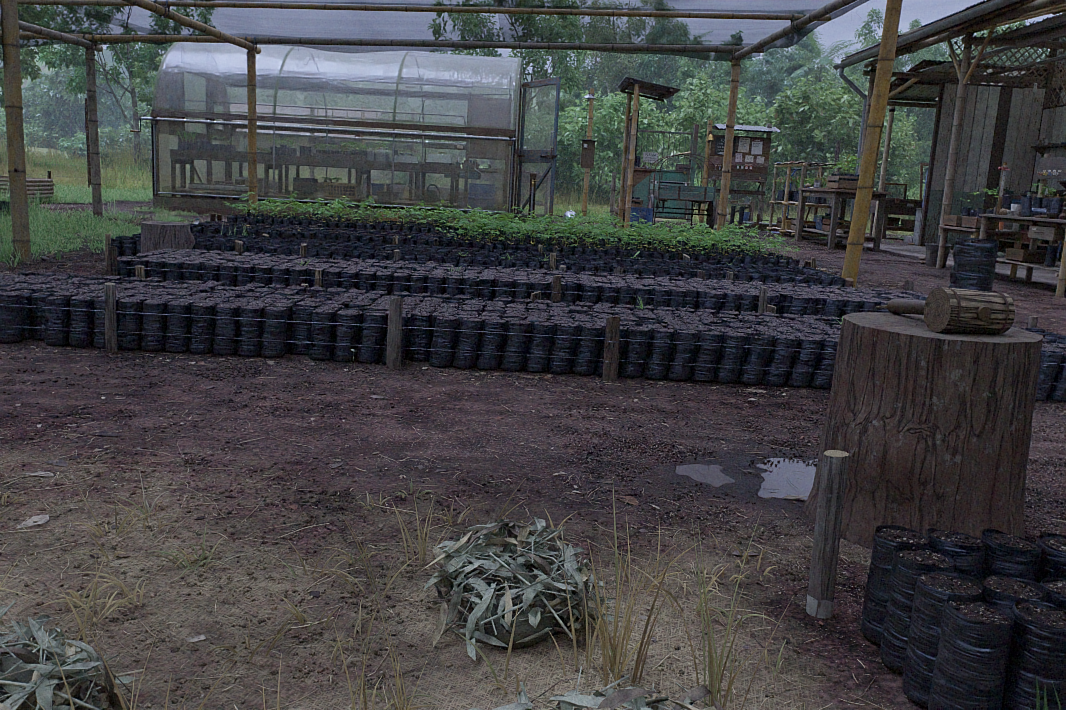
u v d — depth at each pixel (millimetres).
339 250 6037
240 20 8664
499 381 3270
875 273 8890
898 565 1399
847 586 1724
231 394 2877
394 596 1579
